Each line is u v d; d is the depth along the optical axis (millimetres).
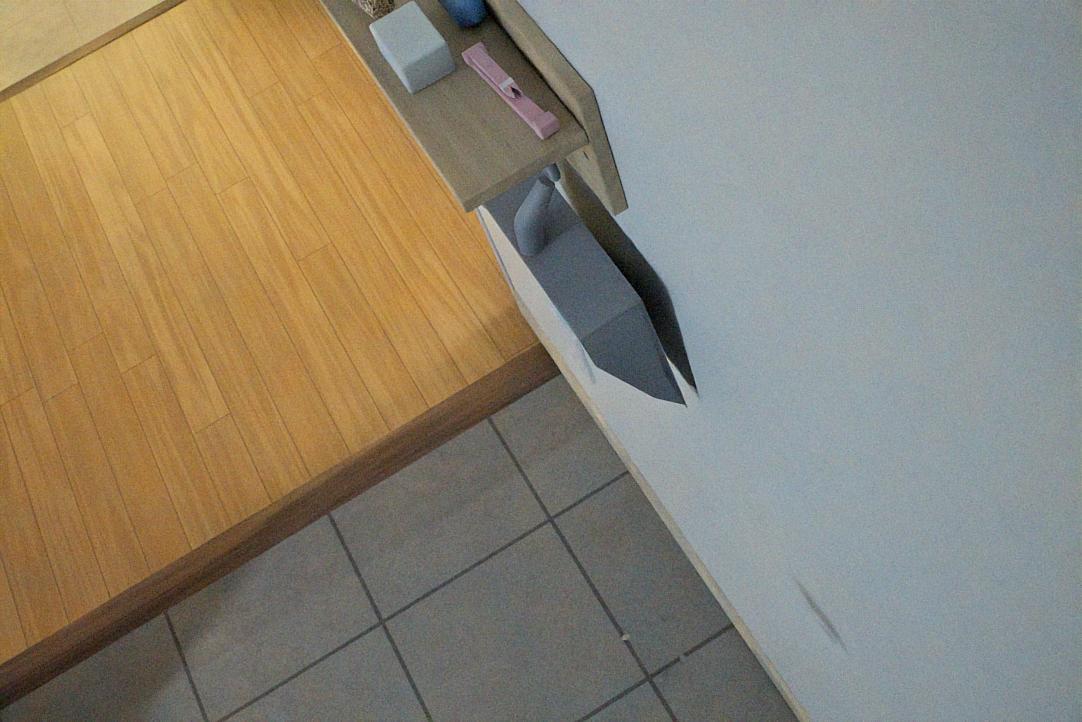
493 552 2024
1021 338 486
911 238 529
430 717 1906
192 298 2448
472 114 950
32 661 2107
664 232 935
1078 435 487
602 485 2042
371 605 2024
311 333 2337
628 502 2016
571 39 872
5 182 2742
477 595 1992
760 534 1276
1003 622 702
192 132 2690
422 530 2073
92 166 2706
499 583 1994
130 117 2760
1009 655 726
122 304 2480
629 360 1071
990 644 748
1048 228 422
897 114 478
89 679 2069
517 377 2182
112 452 2298
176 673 2039
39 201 2686
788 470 993
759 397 946
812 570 1128
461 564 2026
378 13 1016
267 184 2561
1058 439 505
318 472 2177
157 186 2629
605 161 949
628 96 817
